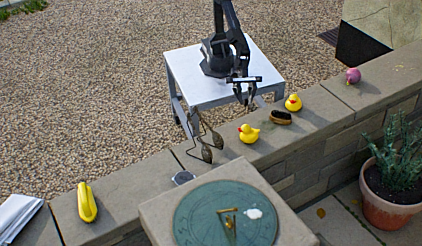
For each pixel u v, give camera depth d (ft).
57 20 11.874
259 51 7.354
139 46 10.682
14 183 7.564
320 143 6.468
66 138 8.351
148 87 9.427
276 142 5.889
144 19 11.678
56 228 5.039
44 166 7.831
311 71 9.570
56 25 11.669
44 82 9.753
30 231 5.017
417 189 6.519
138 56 10.352
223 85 6.702
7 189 7.470
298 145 5.989
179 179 5.315
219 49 6.819
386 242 6.718
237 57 5.752
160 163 5.703
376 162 6.419
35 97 9.359
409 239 6.737
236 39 5.701
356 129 6.763
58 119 8.780
